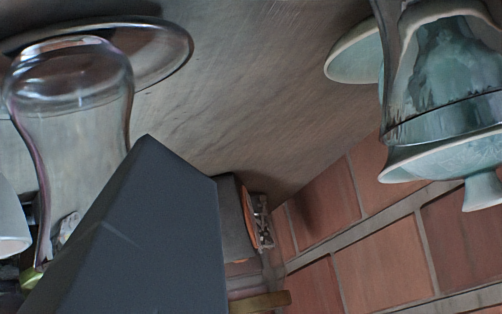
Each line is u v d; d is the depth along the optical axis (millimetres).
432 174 454
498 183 452
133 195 99
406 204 787
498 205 631
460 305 720
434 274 757
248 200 824
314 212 1012
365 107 690
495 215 638
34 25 389
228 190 799
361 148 849
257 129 676
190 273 100
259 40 482
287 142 745
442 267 732
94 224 95
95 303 90
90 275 91
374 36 487
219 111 602
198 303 100
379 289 872
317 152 815
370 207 853
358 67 510
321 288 1028
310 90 605
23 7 368
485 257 661
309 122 694
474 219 668
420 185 752
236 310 907
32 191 696
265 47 496
